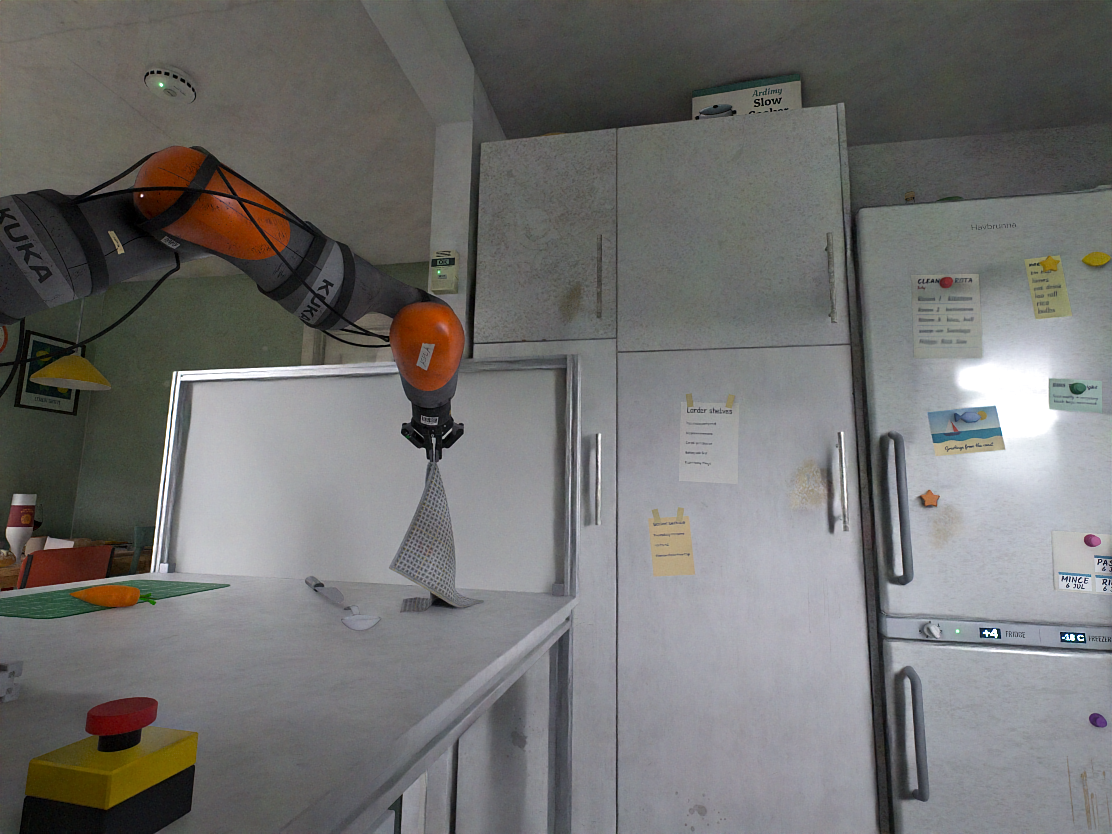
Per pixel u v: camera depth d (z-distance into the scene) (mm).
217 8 1606
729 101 1792
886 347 1424
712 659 1445
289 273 854
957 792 1263
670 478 1528
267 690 681
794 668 1406
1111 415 1310
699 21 1623
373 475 1594
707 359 1555
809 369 1501
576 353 1628
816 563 1431
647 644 1479
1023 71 1788
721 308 1568
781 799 1371
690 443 1531
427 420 1115
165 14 1629
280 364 3380
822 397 1485
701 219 1615
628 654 1485
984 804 1250
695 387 1550
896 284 1440
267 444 1690
